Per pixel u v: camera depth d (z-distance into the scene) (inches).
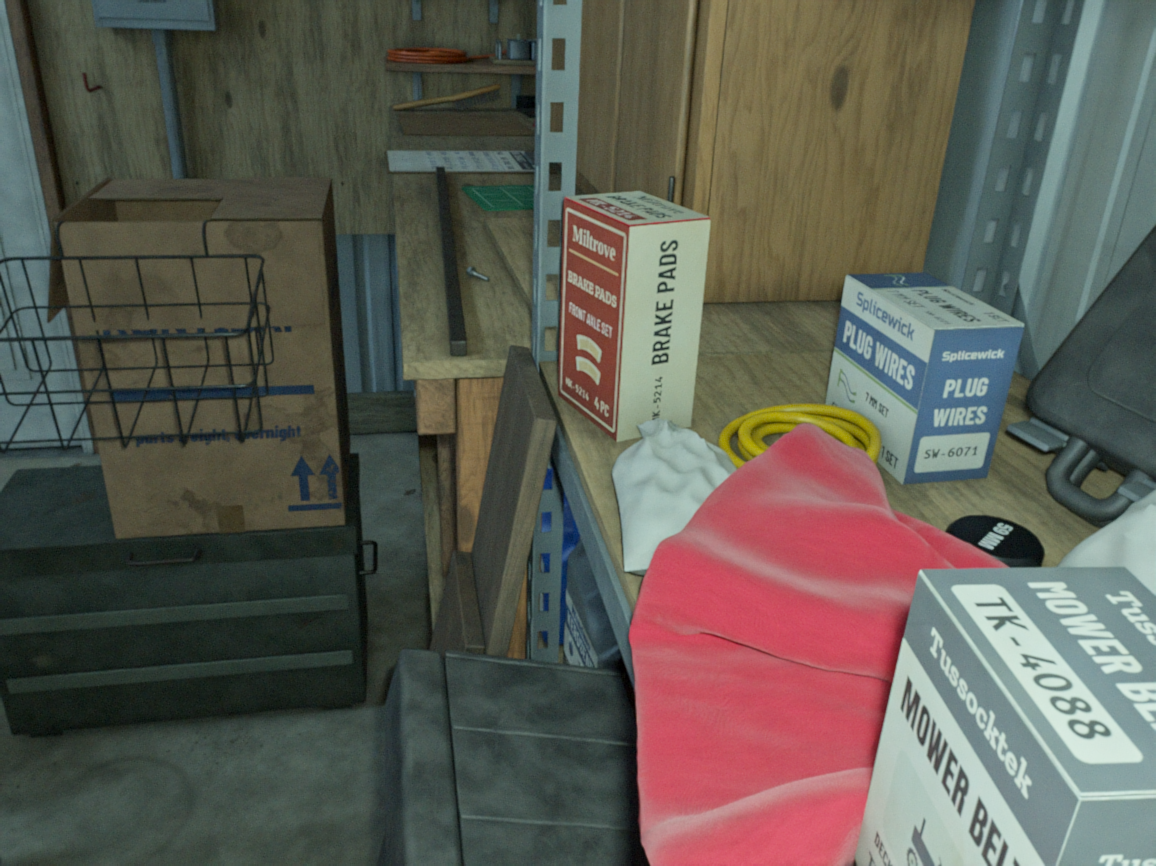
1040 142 34.79
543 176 32.82
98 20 98.95
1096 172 35.93
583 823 27.58
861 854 14.14
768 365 36.03
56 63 103.23
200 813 70.66
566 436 30.17
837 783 14.53
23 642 72.55
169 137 106.55
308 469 70.99
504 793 27.86
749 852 13.82
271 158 111.31
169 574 72.38
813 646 18.72
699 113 40.01
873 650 18.37
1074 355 26.92
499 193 63.23
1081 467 26.57
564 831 27.20
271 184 72.52
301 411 69.02
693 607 19.50
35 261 111.74
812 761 17.21
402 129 87.41
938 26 40.12
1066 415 26.32
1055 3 33.54
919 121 41.74
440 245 51.09
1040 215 39.77
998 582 11.99
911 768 12.44
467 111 101.00
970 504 26.82
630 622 22.07
